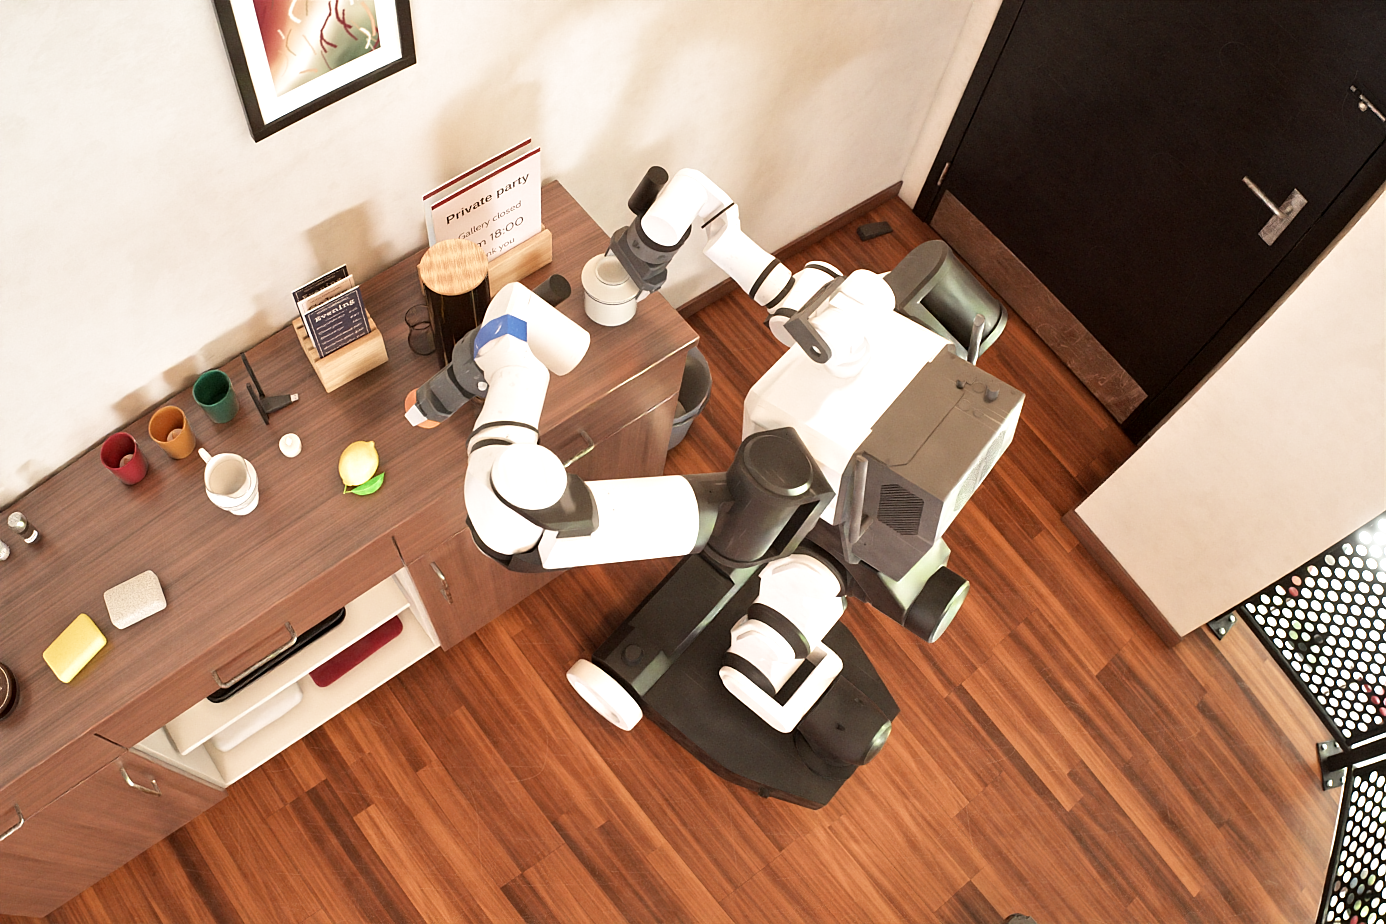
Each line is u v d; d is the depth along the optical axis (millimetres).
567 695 2426
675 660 2318
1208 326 2423
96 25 1025
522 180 1644
